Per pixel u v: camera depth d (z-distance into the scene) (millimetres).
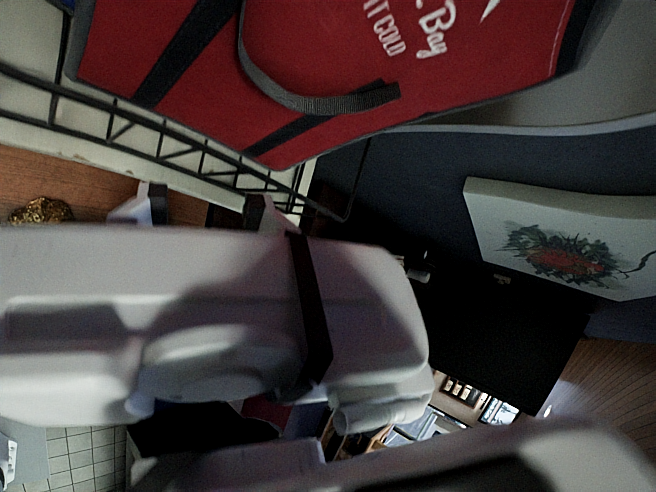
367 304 116
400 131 388
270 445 63
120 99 184
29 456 632
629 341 1541
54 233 89
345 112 180
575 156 264
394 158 500
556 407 2547
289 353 84
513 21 104
